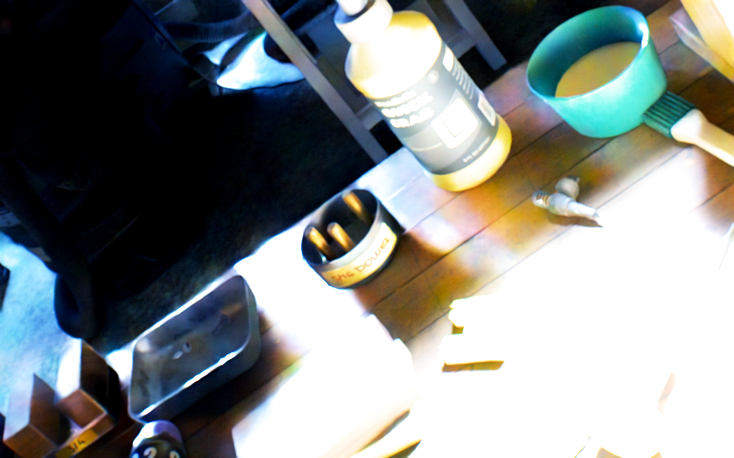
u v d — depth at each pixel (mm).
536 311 568
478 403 545
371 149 2311
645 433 449
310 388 585
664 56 665
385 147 2403
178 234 2552
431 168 678
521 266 600
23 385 738
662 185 583
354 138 2511
